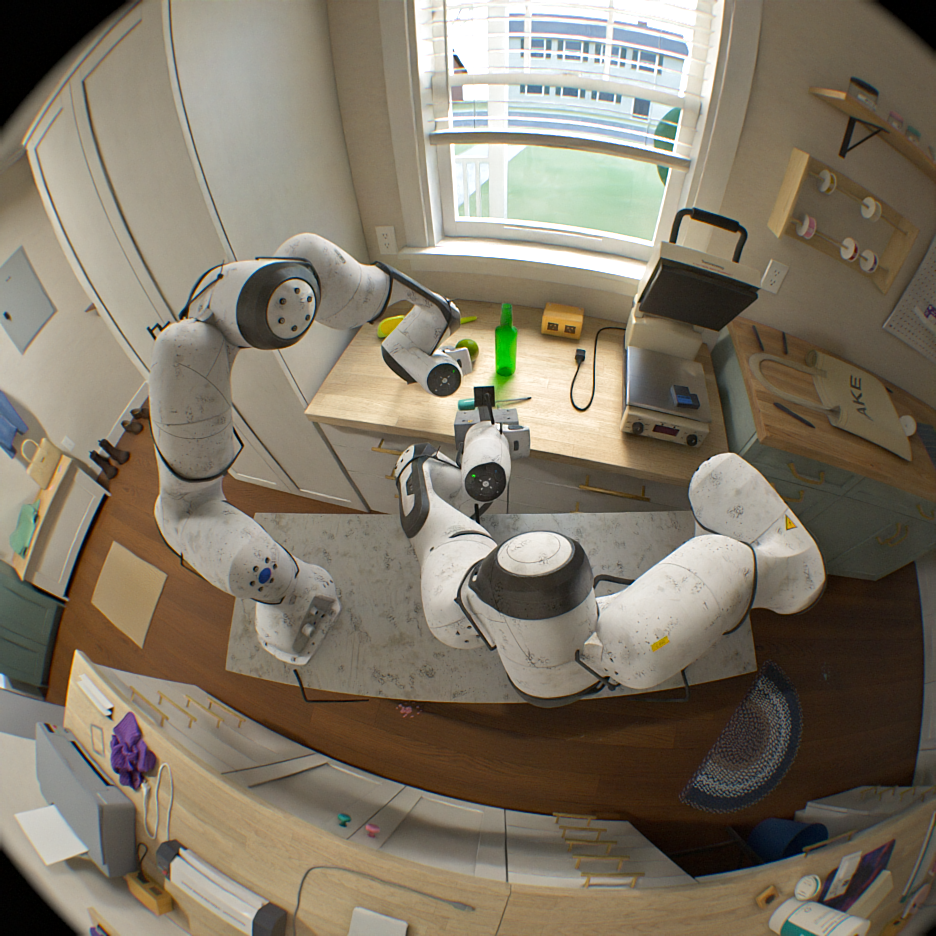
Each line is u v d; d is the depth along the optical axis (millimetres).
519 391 1036
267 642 678
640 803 1067
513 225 1061
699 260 641
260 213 617
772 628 1394
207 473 365
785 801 965
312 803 677
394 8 354
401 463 667
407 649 690
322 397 1036
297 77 446
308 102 539
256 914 297
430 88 653
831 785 946
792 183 561
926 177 287
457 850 650
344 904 396
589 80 581
